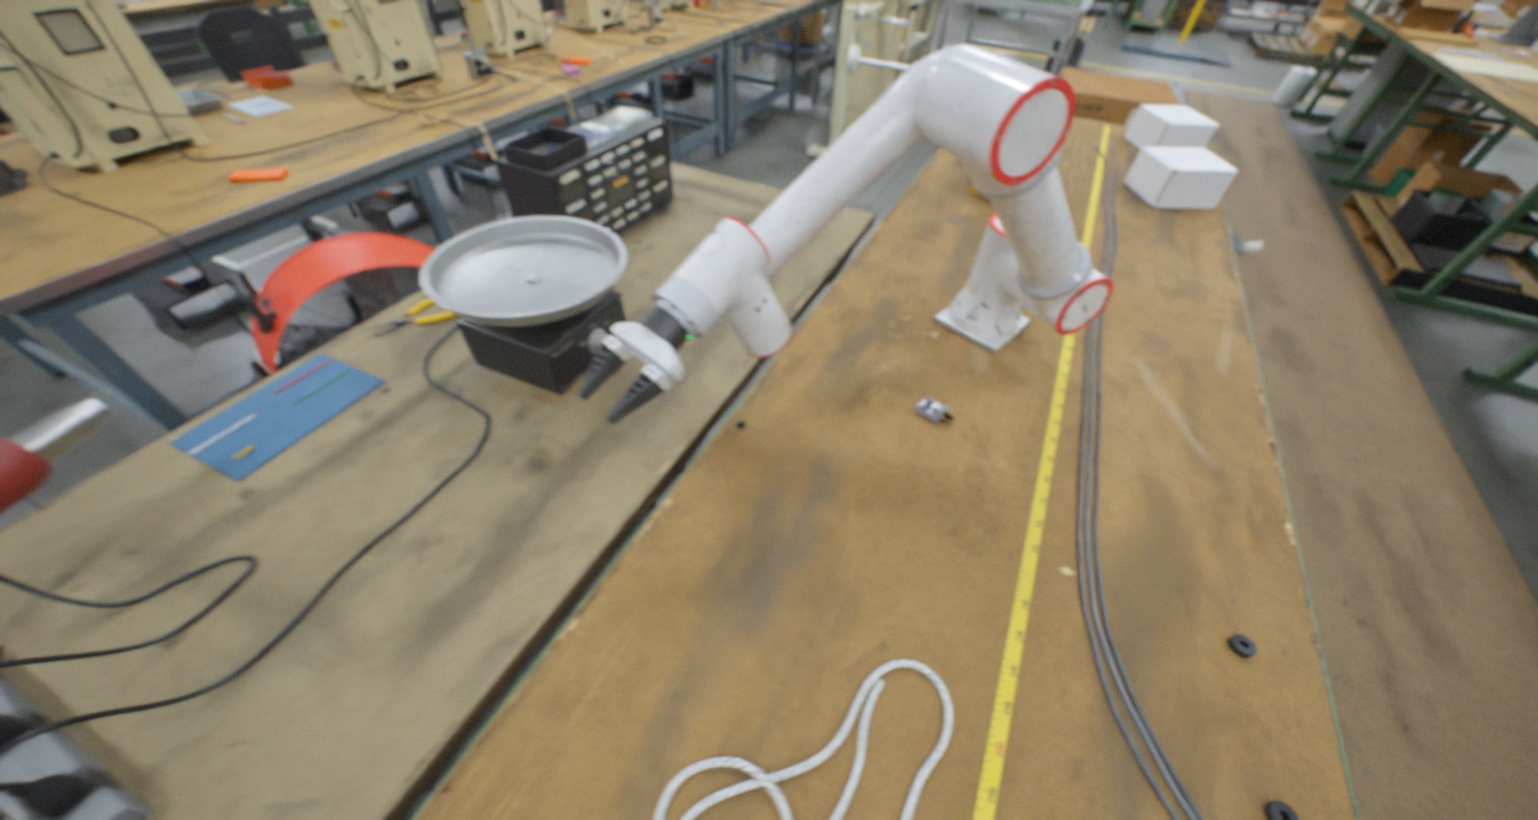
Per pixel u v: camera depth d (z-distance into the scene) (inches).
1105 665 27.31
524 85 100.93
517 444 35.43
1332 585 70.34
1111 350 45.35
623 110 54.09
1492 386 100.62
